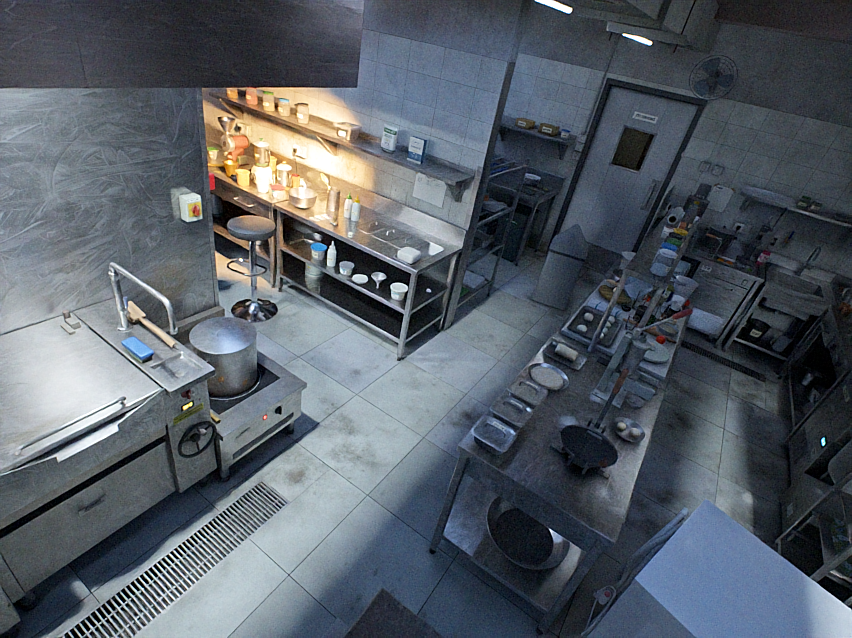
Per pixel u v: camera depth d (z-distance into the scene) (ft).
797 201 14.881
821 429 10.457
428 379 11.943
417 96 11.507
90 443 5.435
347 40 5.600
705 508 6.224
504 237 15.023
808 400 12.980
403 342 12.013
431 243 12.265
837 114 13.630
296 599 7.076
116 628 6.393
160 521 7.709
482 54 10.246
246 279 14.451
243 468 8.827
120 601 6.648
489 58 10.195
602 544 5.821
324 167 14.126
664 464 10.839
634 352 7.482
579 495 6.153
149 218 7.645
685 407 12.823
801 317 14.342
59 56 3.421
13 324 6.654
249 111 15.012
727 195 15.903
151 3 3.757
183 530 7.652
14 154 5.825
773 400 13.860
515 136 19.200
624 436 7.259
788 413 13.429
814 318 15.851
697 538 5.799
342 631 2.305
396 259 11.093
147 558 7.193
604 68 16.504
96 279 7.360
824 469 9.993
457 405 11.314
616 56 16.164
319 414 10.302
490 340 13.943
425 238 12.450
